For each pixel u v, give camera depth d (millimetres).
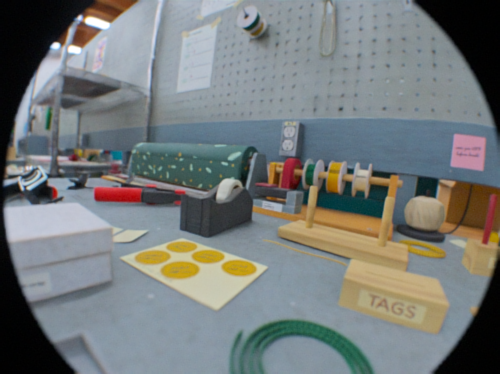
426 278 180
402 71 502
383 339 138
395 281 173
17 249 115
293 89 669
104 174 866
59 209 197
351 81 574
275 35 689
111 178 814
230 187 380
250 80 754
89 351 95
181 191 493
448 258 307
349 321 158
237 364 113
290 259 267
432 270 260
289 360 119
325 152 627
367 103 557
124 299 156
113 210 404
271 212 492
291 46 661
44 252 131
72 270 150
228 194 377
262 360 118
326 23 595
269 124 722
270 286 201
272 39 696
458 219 834
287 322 150
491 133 399
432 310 142
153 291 172
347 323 155
